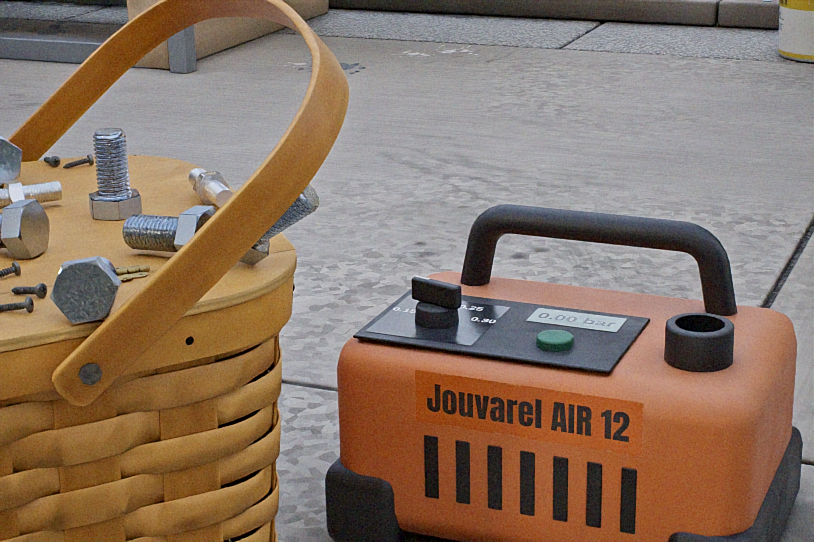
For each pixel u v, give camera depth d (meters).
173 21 1.005
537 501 0.965
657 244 1.024
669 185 1.869
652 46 2.729
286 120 2.246
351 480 1.014
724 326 0.944
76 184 0.953
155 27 1.011
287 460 1.167
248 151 2.076
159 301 0.711
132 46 1.020
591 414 0.930
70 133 2.200
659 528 0.936
